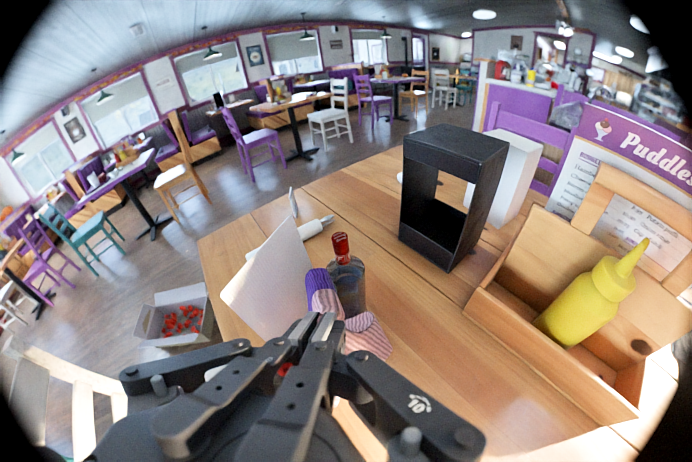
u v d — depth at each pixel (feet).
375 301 1.010
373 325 0.686
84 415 0.636
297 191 1.865
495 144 0.745
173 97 10.578
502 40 15.246
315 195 1.775
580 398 0.429
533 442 0.428
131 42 5.828
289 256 0.706
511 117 2.248
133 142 9.988
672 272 0.236
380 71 10.459
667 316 0.249
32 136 5.500
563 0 5.485
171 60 9.203
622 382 0.372
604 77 14.452
